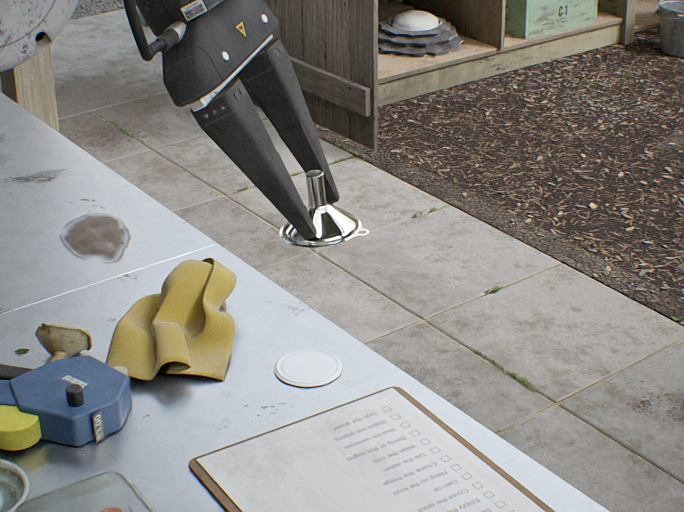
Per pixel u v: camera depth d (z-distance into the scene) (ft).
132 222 4.970
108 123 14.005
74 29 17.422
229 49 2.415
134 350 3.947
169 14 2.387
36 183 5.338
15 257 4.704
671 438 8.412
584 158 12.914
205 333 4.070
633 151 13.096
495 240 11.213
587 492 7.903
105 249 4.750
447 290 10.385
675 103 14.422
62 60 16.140
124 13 18.094
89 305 4.362
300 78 13.360
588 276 10.650
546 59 15.790
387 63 14.636
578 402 8.849
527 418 8.715
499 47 15.107
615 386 9.024
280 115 2.632
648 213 11.702
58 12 1.822
